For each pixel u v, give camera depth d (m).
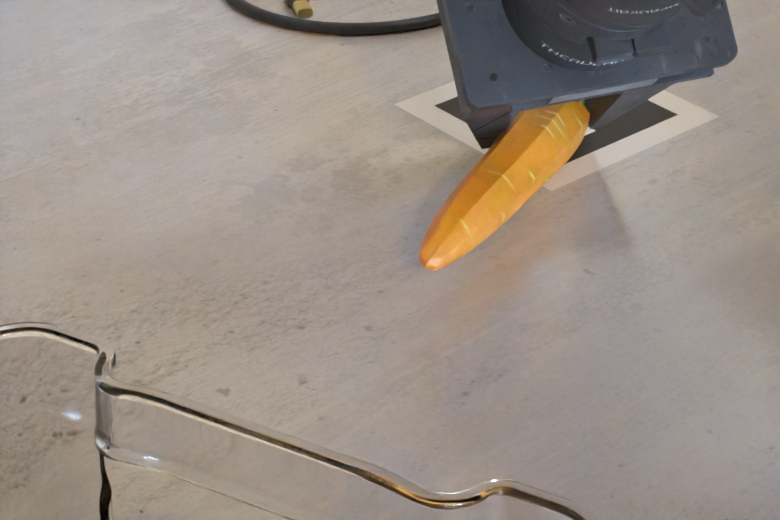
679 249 0.747
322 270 0.737
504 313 0.710
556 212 0.771
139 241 0.756
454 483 0.627
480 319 0.707
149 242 0.755
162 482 0.629
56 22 0.927
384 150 0.816
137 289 0.727
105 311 0.714
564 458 0.637
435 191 0.786
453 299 0.719
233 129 0.833
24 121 0.842
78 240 0.757
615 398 0.665
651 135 0.824
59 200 0.783
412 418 0.657
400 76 0.874
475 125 0.755
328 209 0.775
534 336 0.697
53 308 0.716
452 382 0.674
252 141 0.824
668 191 0.784
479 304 0.716
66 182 0.796
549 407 0.661
